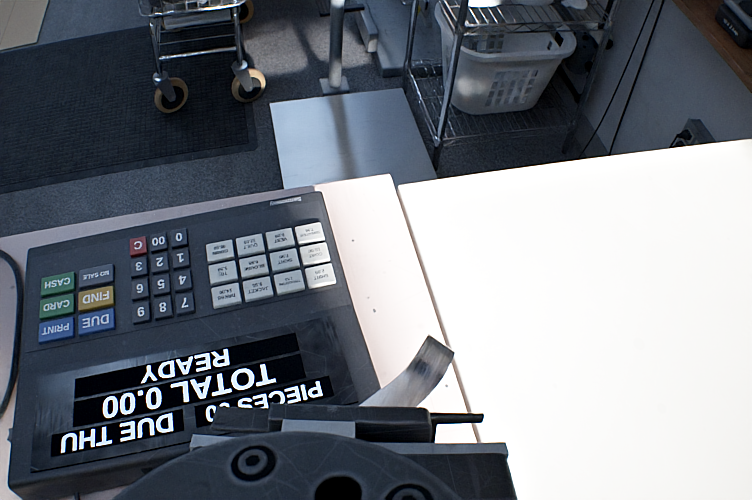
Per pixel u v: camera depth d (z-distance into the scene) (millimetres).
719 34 1188
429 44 2321
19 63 2121
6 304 573
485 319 628
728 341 639
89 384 501
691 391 597
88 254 592
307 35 2357
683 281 685
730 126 1401
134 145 1906
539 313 639
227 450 84
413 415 182
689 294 674
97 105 2007
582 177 771
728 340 640
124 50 2205
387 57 2241
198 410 493
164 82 1888
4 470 473
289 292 591
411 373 276
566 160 2074
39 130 1910
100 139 1909
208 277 592
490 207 722
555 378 594
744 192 796
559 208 733
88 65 2137
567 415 571
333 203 701
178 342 546
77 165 1831
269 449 84
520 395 580
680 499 525
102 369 515
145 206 1768
